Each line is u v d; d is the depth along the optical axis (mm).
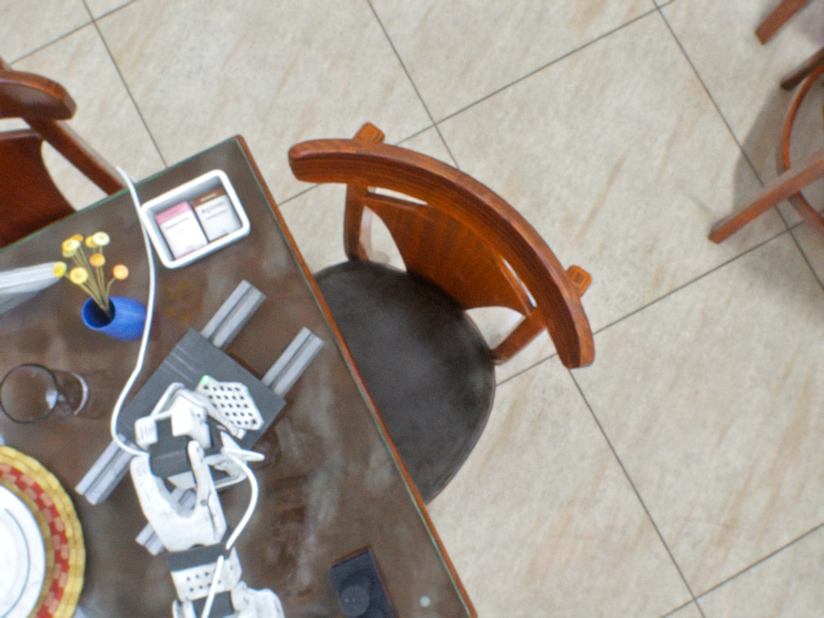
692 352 1759
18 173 1144
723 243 1788
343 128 1824
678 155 1813
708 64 1840
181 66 1842
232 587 688
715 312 1770
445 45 1847
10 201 1202
